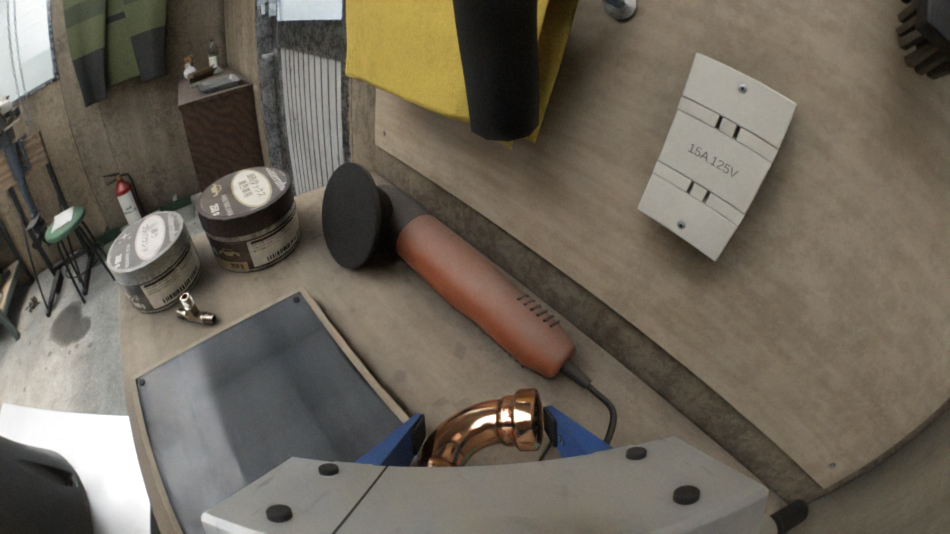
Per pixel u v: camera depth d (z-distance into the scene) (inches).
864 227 4.36
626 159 9.69
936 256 2.32
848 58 3.17
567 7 7.44
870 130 3.44
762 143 5.39
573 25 8.81
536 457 10.11
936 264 2.34
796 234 6.19
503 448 10.29
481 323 12.76
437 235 14.24
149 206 66.49
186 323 11.77
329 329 11.90
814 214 5.58
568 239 12.79
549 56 8.61
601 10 7.88
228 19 50.40
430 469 3.36
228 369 9.79
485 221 16.85
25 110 25.04
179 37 49.23
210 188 13.96
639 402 11.93
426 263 13.96
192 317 11.60
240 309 12.92
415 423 6.95
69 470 6.65
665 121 8.18
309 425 9.04
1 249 29.97
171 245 11.38
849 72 3.33
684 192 7.50
